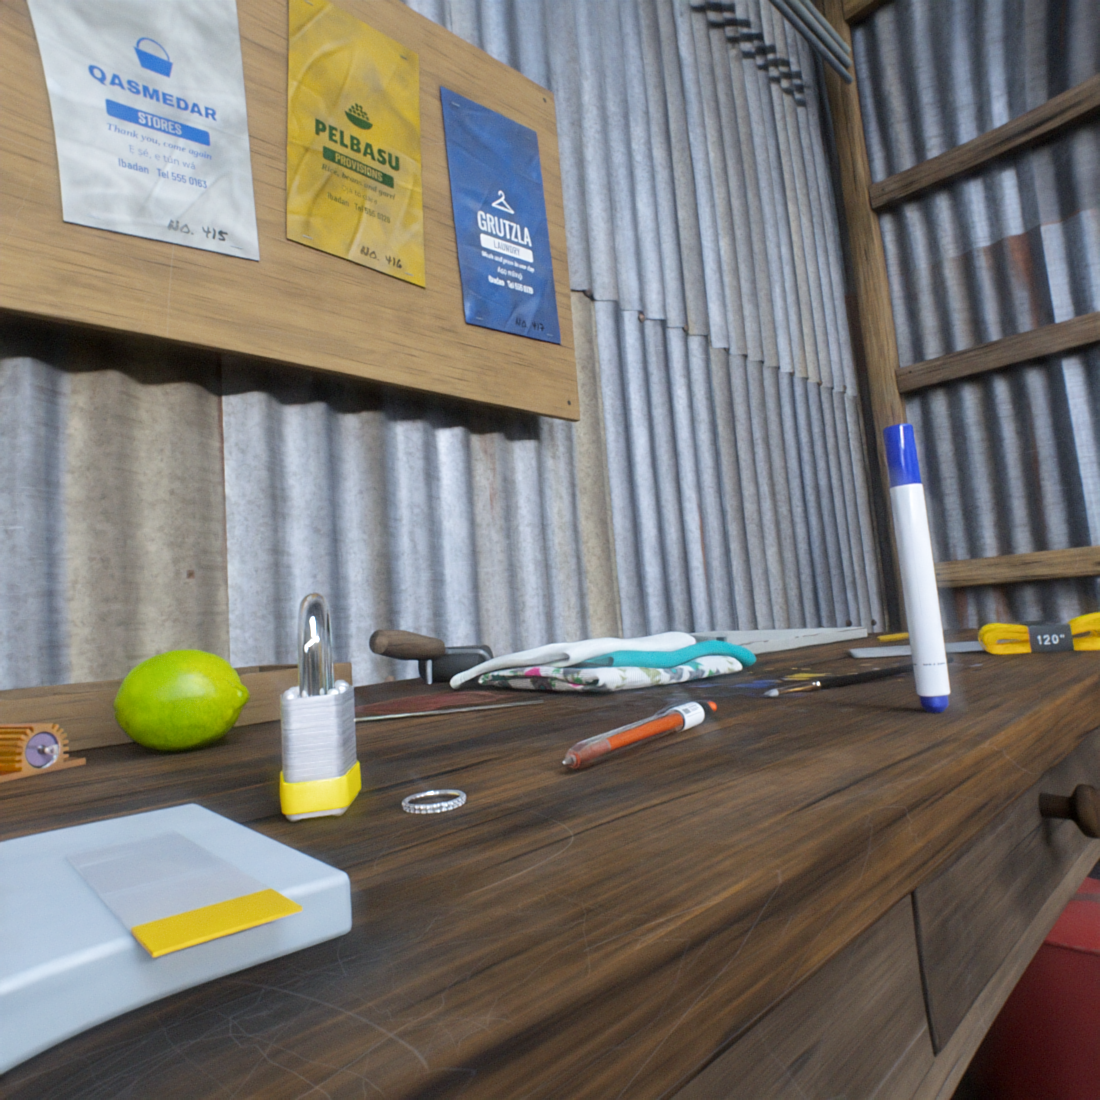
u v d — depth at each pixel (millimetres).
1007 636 611
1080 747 577
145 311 717
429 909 157
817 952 174
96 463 736
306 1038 108
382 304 915
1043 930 455
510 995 118
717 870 167
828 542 1887
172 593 773
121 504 744
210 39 797
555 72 1350
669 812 217
